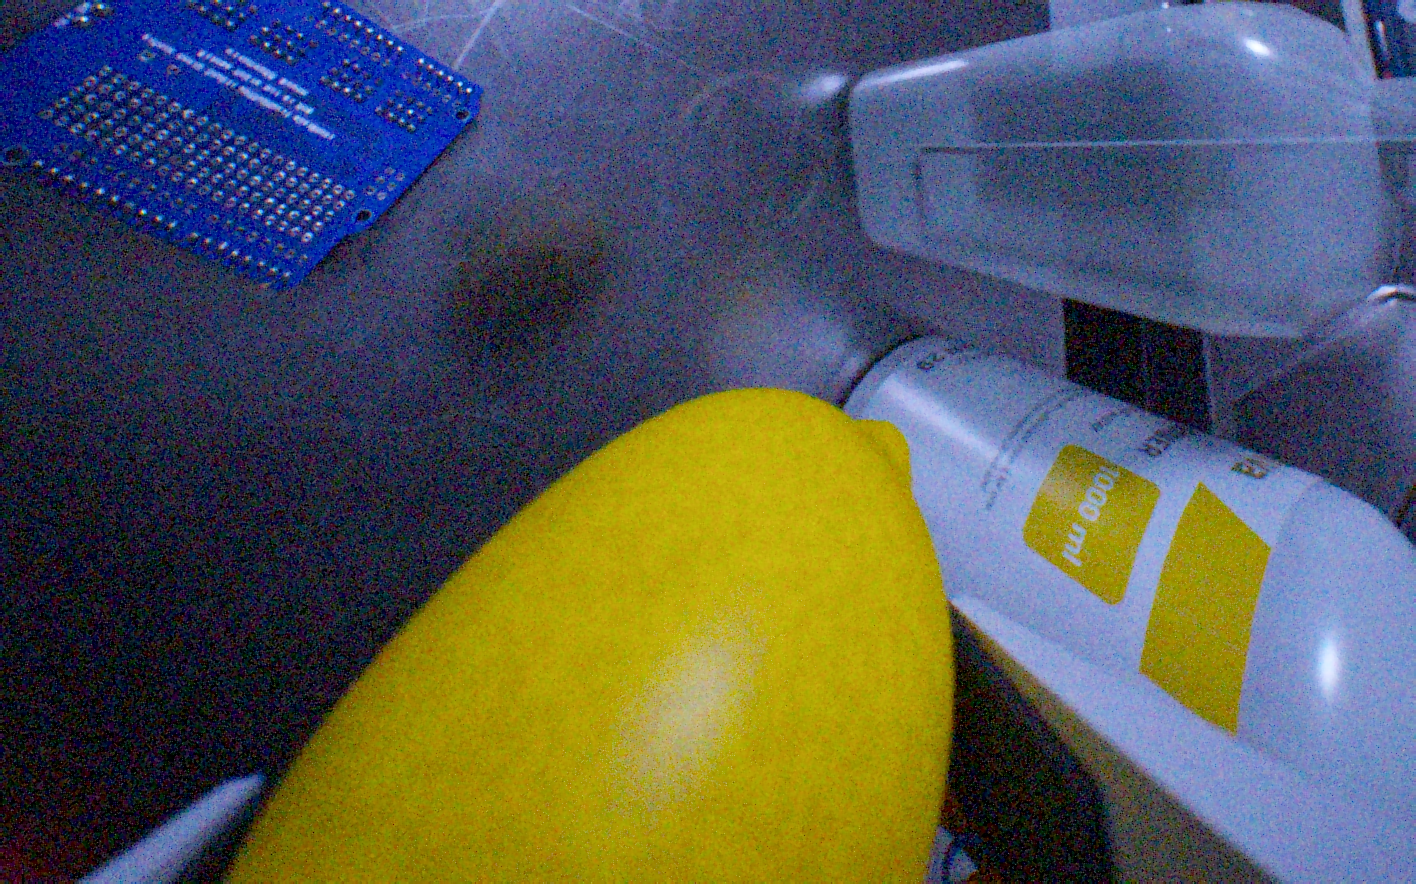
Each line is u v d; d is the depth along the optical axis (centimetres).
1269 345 83.4
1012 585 11.0
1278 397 73.9
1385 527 10.2
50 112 9.1
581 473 5.5
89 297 9.5
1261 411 69.4
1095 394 15.5
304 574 10.3
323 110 11.4
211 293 10.4
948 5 25.9
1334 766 7.1
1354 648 8.1
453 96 12.9
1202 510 10.5
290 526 10.3
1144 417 14.0
